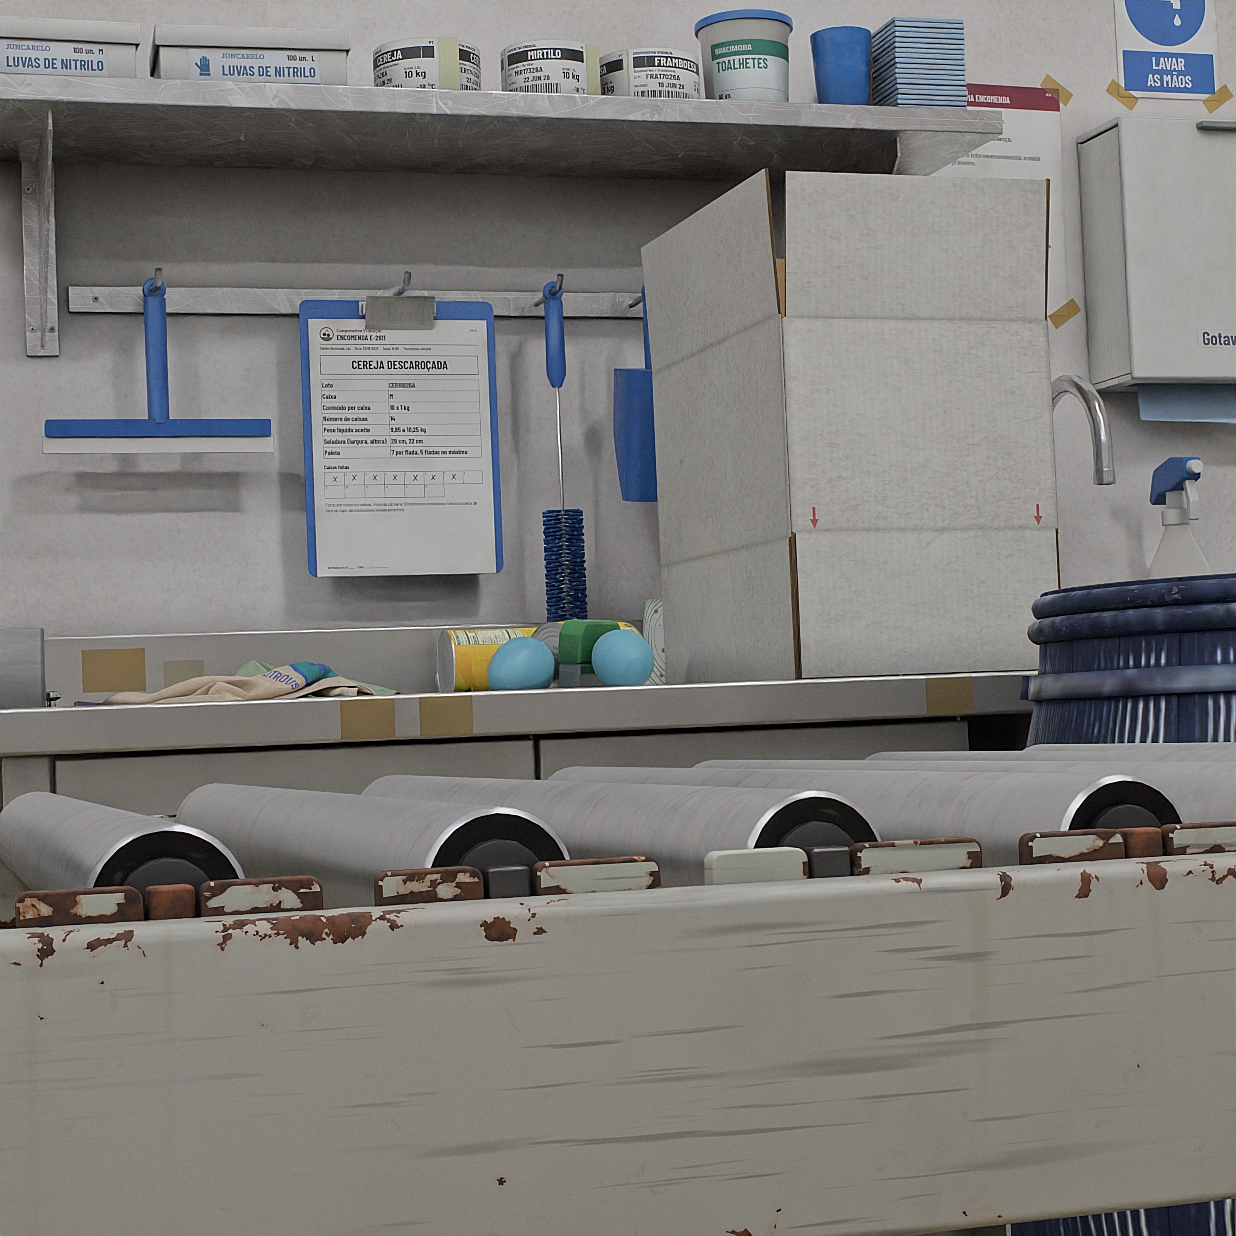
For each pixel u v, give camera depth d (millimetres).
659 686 2156
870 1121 585
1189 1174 609
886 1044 587
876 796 770
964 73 2770
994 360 2356
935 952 592
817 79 2756
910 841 615
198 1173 537
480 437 2784
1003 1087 595
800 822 622
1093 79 3110
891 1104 587
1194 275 3000
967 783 717
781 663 2309
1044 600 1953
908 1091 588
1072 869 607
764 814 617
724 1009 576
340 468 2734
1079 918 604
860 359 2312
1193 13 3157
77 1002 532
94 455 2712
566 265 2887
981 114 2760
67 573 2696
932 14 3048
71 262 2717
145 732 2021
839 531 2295
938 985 592
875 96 2808
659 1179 568
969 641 2329
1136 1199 604
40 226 2650
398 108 2560
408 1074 552
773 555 2321
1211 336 3002
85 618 2699
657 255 2608
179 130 2594
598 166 2844
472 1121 556
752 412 2365
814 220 2293
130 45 2524
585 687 2139
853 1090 584
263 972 544
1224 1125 613
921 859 615
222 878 577
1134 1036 607
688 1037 573
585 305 2882
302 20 2811
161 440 2660
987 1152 593
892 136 2756
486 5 2877
